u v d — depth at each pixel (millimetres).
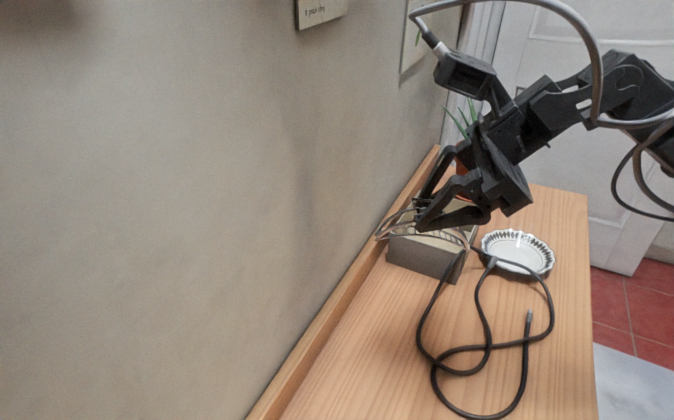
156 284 293
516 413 543
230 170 336
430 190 466
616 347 1651
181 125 276
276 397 500
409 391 564
